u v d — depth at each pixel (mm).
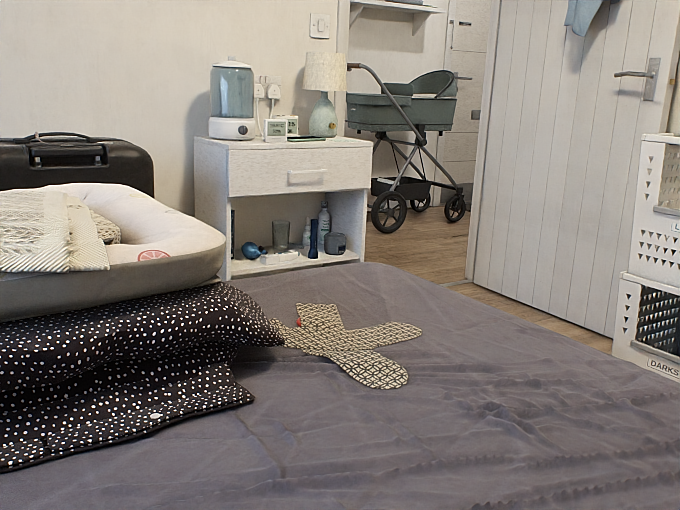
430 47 4949
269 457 746
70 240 893
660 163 1892
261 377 939
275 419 831
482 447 795
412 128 4284
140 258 836
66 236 885
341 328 1128
